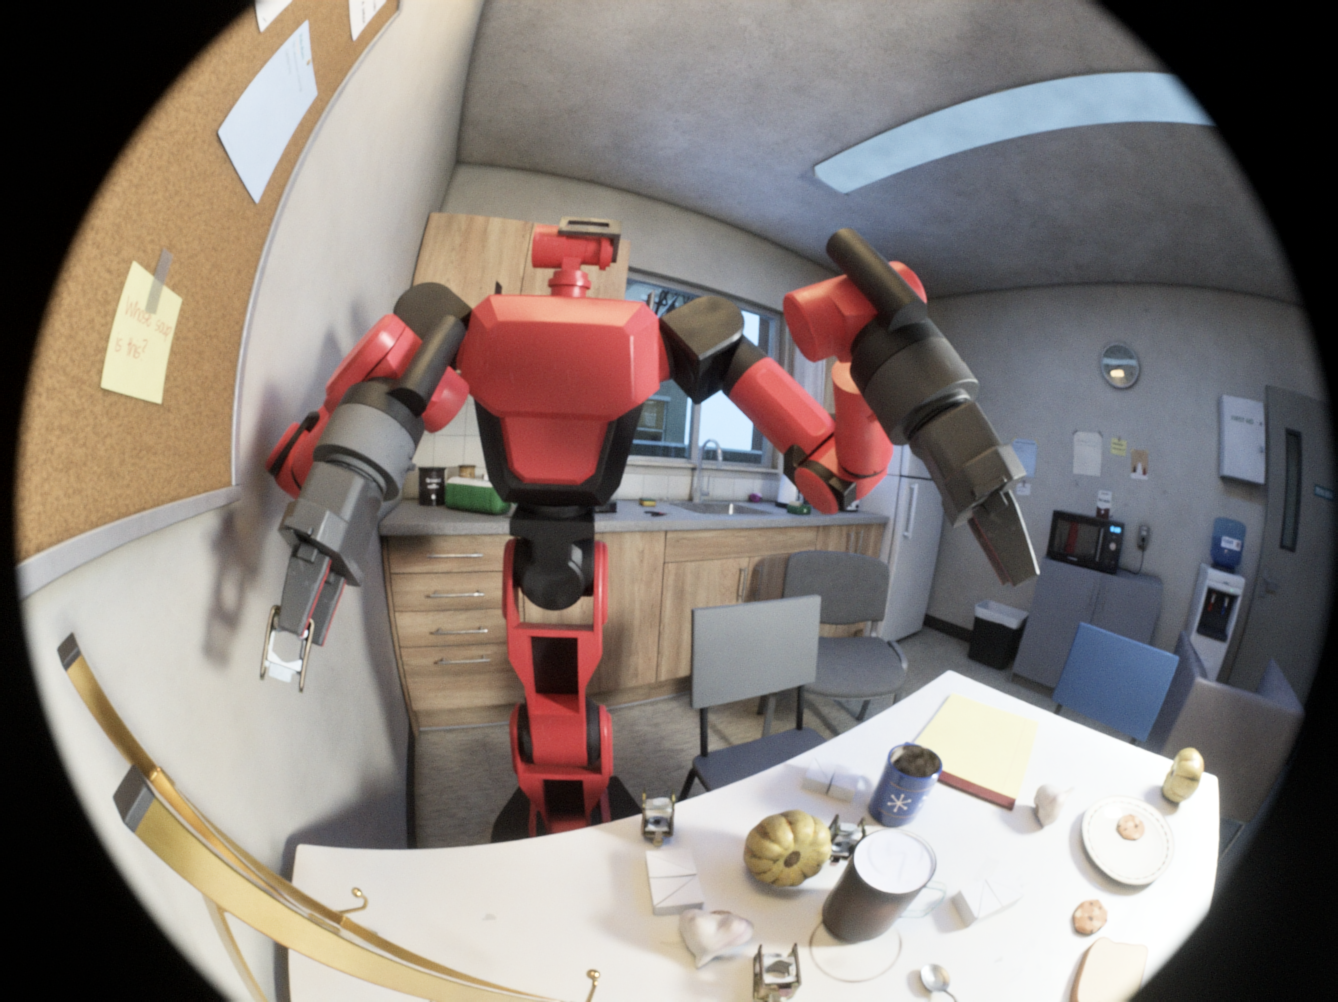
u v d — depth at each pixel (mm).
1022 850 284
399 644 1278
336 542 217
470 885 282
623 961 226
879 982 174
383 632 1131
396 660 1285
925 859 244
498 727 1547
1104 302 1475
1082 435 1816
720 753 950
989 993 105
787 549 2083
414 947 178
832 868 345
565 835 390
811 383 2482
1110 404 1597
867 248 258
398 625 1269
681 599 1826
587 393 513
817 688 1326
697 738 1646
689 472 2416
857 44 665
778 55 818
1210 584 814
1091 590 1489
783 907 296
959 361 247
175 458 168
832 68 827
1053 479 2039
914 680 2117
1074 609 1601
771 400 554
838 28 612
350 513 237
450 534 1294
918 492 2424
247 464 326
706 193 1913
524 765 717
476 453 1844
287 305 363
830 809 448
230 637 262
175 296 118
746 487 2623
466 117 1110
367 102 314
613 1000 179
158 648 130
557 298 491
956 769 479
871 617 1699
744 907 300
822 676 1368
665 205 2046
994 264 1904
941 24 421
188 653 175
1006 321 2217
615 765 1428
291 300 371
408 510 1444
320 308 490
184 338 150
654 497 2332
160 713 109
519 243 1466
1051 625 1727
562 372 498
